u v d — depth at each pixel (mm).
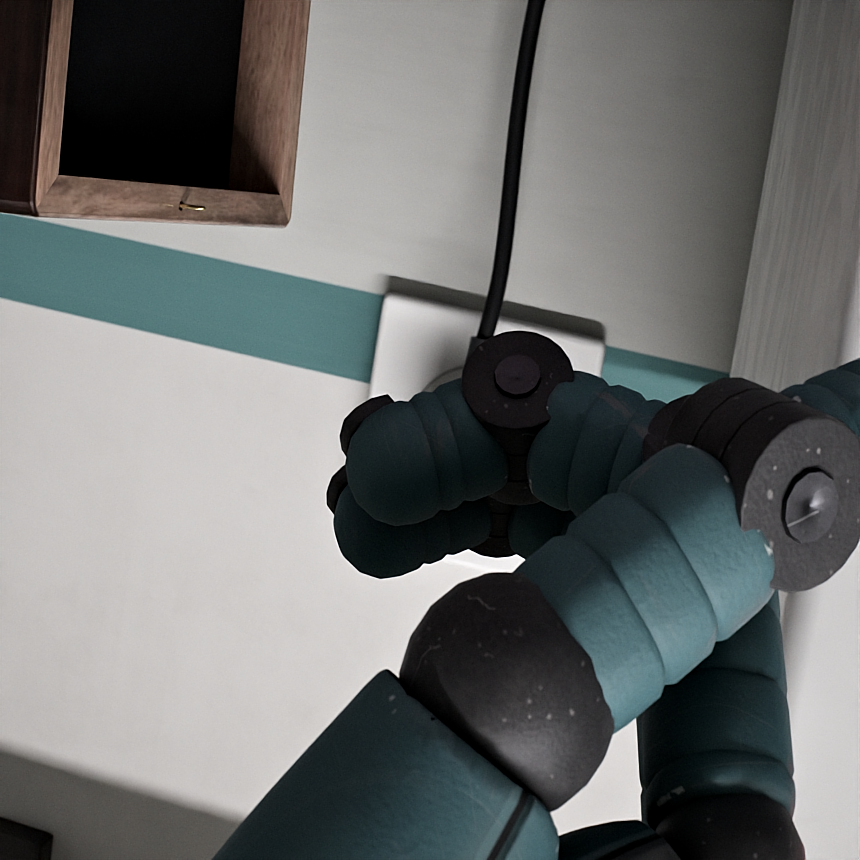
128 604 612
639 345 570
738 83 555
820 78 298
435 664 127
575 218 569
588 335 573
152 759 617
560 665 125
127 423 605
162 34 297
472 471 163
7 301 608
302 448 594
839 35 266
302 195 584
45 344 607
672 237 564
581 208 568
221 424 599
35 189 242
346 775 124
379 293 583
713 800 135
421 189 577
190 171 315
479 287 577
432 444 162
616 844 132
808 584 135
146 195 275
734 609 132
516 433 161
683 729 140
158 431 603
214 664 609
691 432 139
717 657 143
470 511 176
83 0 269
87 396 606
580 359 565
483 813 122
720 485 131
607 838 133
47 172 244
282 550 600
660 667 130
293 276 588
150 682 614
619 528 131
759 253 430
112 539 611
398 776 123
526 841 123
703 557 130
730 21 553
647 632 129
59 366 607
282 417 594
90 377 605
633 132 563
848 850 193
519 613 127
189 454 602
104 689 618
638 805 587
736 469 132
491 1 566
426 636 130
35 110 240
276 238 588
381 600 595
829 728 192
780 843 133
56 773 625
